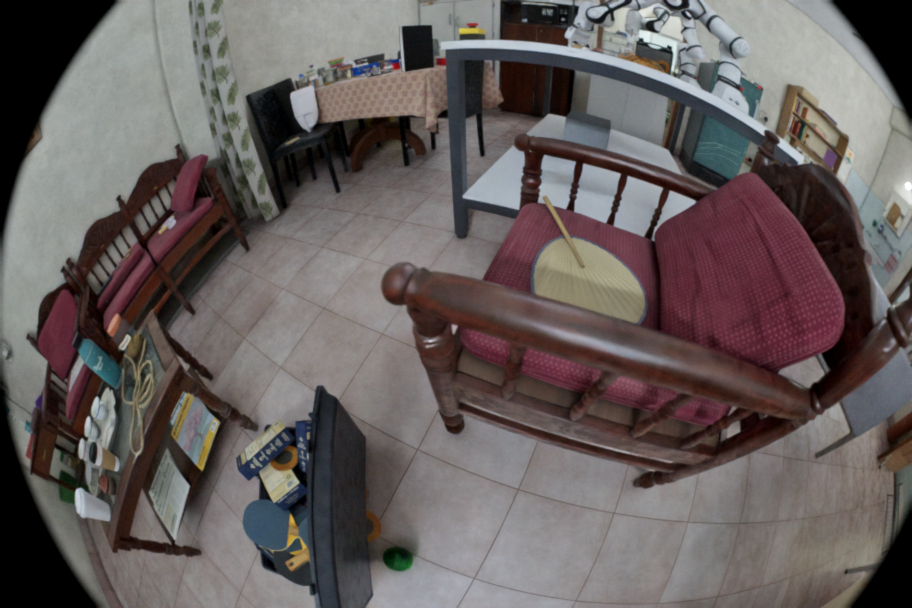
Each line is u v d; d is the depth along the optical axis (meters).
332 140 2.268
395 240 1.338
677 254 0.475
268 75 1.219
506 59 0.633
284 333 1.021
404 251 1.287
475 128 2.429
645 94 1.664
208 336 1.003
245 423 0.700
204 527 0.473
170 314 1.064
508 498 0.690
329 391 0.882
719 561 0.415
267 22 0.824
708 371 0.225
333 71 1.362
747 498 0.534
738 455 0.306
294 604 0.395
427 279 0.317
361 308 1.093
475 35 0.619
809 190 0.196
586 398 0.376
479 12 1.956
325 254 1.301
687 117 2.054
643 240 0.634
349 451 0.520
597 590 0.475
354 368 0.937
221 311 1.098
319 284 1.179
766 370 0.212
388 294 0.325
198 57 0.492
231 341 0.990
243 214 1.547
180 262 1.257
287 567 0.408
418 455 0.769
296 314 1.079
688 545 0.501
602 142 1.332
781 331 0.204
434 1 1.906
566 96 2.482
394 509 0.664
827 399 0.135
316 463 0.384
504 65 2.414
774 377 0.201
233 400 0.825
